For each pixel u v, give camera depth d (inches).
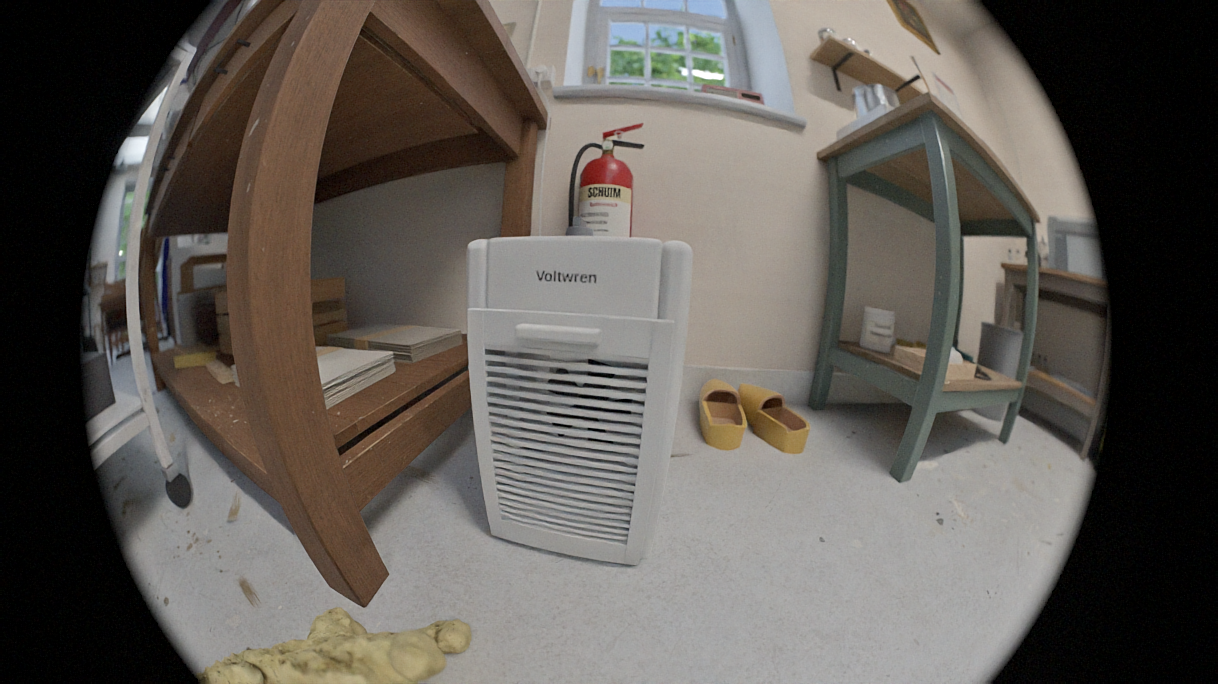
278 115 4.15
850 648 6.19
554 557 14.54
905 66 20.35
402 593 10.17
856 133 20.51
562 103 31.46
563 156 33.18
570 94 30.40
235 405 10.90
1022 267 16.81
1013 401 13.73
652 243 10.82
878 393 35.25
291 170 5.65
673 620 10.54
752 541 15.17
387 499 16.64
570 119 31.95
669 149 31.96
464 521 16.35
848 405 35.49
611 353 11.45
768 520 16.79
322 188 32.37
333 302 30.70
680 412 34.59
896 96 16.08
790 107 29.20
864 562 11.04
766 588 11.53
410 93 14.15
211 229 22.75
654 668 8.08
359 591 8.47
